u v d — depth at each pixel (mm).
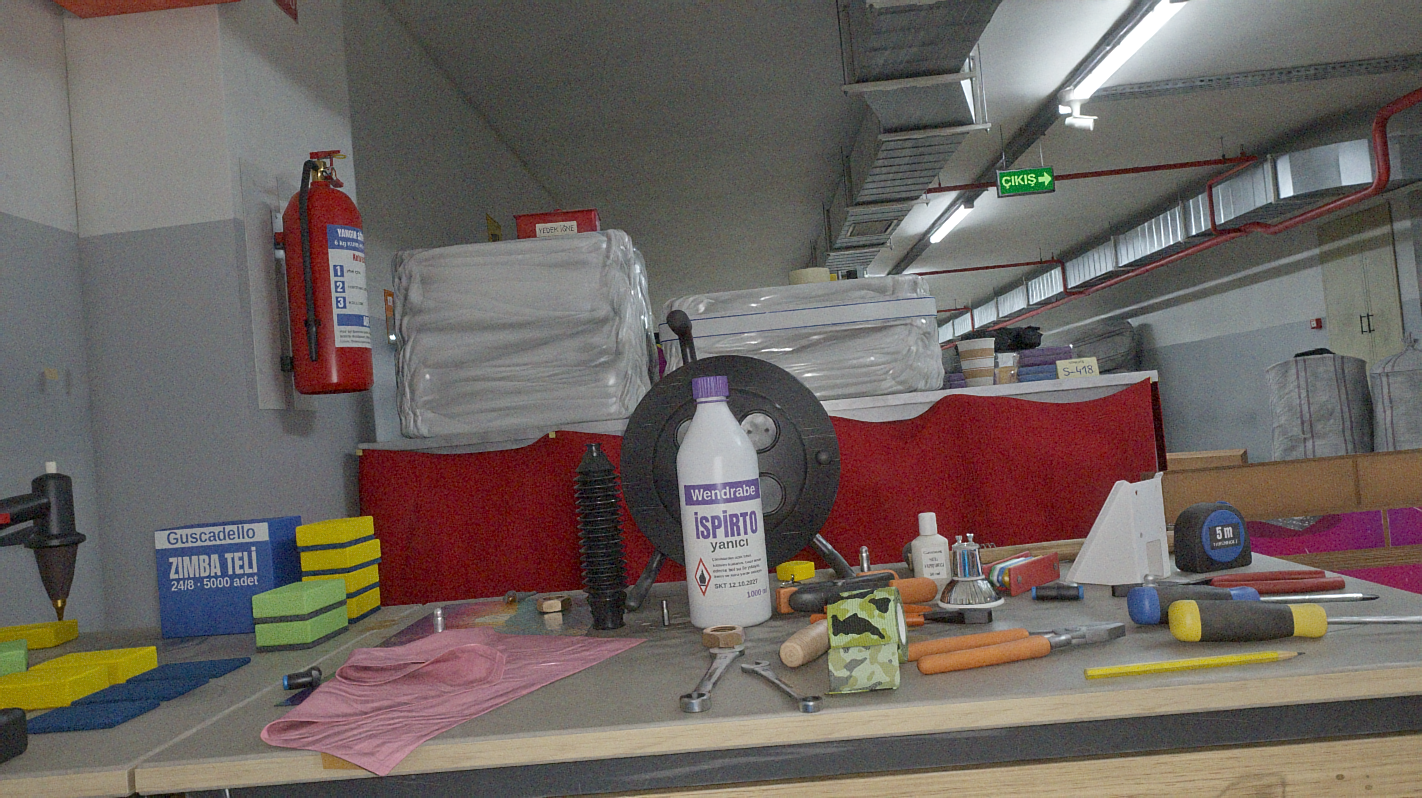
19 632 1165
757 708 656
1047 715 634
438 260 2319
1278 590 854
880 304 2252
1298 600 784
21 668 987
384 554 2225
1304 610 700
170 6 1879
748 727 641
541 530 2239
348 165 2475
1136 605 776
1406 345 6359
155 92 1889
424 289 2317
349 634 1077
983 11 3428
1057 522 2157
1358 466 1668
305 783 675
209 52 1886
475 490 2259
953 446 2192
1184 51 5167
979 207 8779
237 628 1147
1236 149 7467
